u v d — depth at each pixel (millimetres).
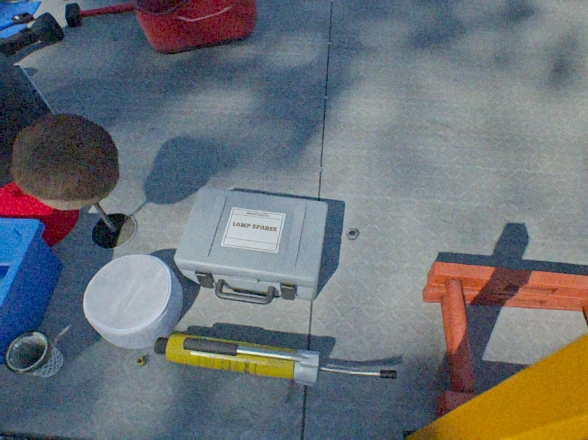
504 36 1510
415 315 898
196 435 765
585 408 283
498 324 885
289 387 814
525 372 364
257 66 1405
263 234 887
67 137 743
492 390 426
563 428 323
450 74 1380
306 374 781
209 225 898
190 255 859
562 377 311
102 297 831
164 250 993
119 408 792
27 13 1575
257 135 1215
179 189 1100
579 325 883
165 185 1108
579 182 1111
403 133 1219
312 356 771
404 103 1296
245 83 1353
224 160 1159
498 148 1184
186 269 877
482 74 1381
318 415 784
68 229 1017
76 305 913
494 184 1108
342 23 1558
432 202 1073
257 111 1275
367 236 1014
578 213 1053
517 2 1648
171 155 1170
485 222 1037
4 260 959
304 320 892
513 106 1288
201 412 788
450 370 800
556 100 1305
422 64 1412
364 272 958
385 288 935
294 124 1241
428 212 1055
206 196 947
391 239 1009
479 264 969
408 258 979
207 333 876
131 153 1175
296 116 1262
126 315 810
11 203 950
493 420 419
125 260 882
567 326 882
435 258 979
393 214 1052
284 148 1185
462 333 768
